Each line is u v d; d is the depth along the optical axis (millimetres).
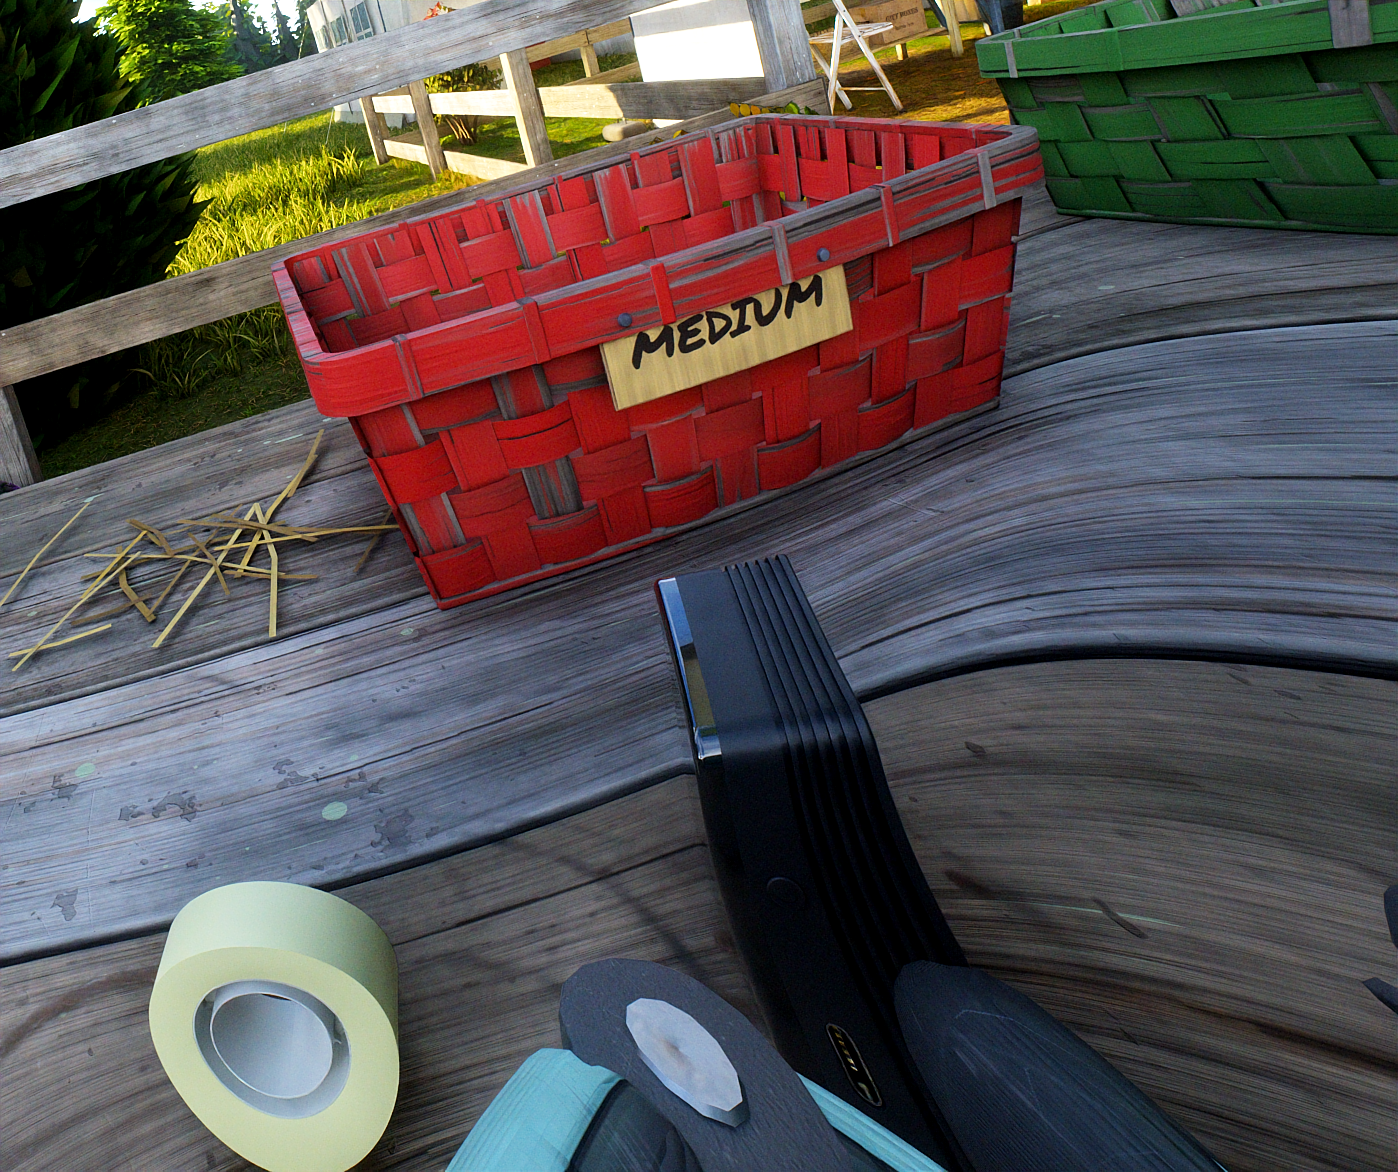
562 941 213
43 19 3119
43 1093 217
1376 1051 198
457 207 559
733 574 209
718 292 338
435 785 284
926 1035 134
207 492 563
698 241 554
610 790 259
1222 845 218
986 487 326
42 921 267
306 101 2369
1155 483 312
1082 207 535
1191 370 370
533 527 371
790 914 163
